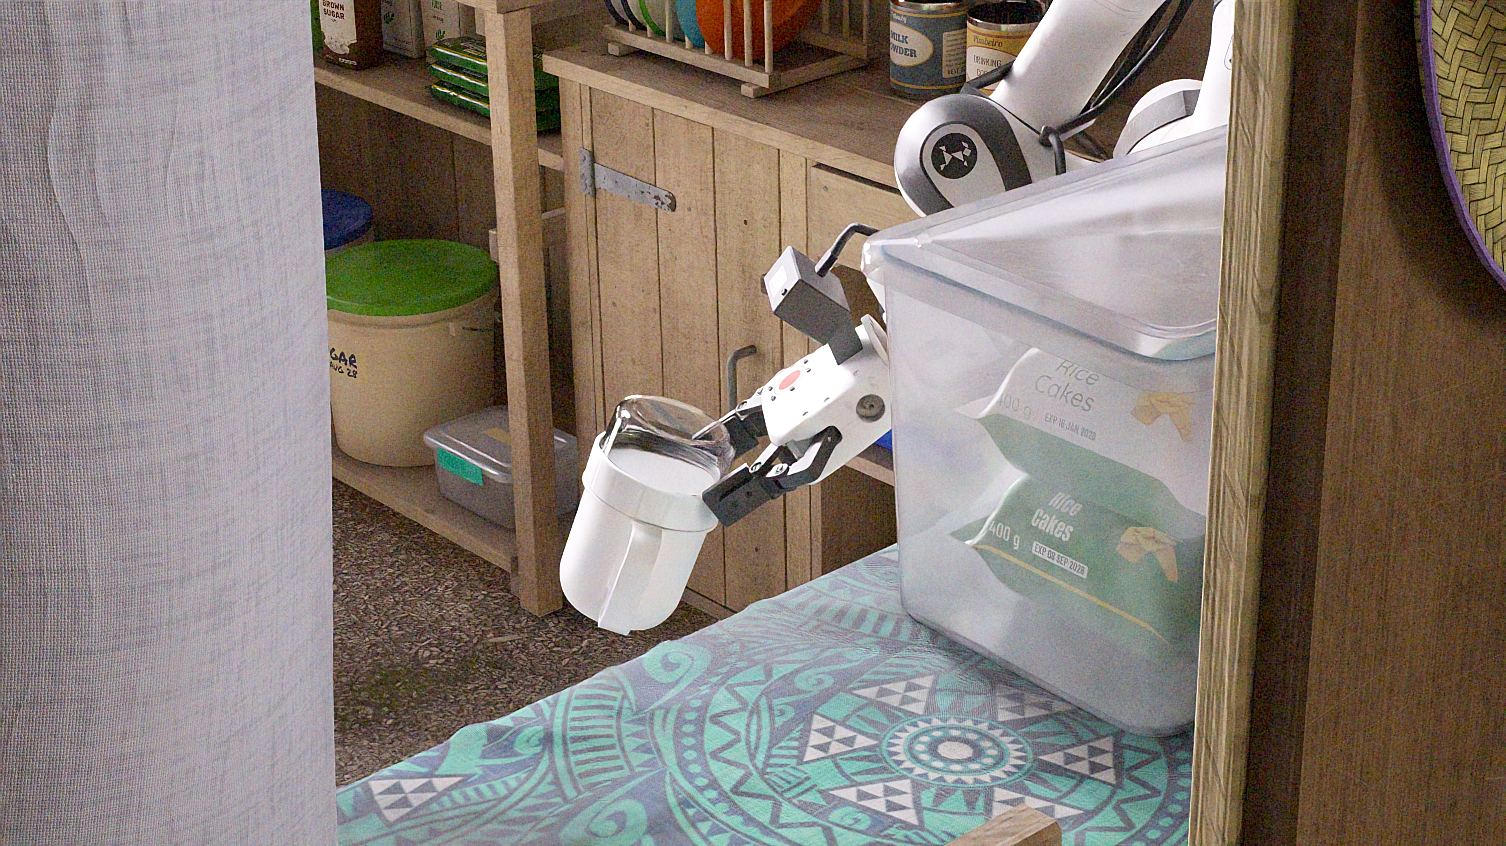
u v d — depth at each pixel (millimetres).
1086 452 1259
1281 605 1007
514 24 3540
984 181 1862
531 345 3725
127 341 486
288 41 516
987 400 1332
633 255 3554
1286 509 991
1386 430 996
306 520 551
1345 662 1025
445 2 4236
